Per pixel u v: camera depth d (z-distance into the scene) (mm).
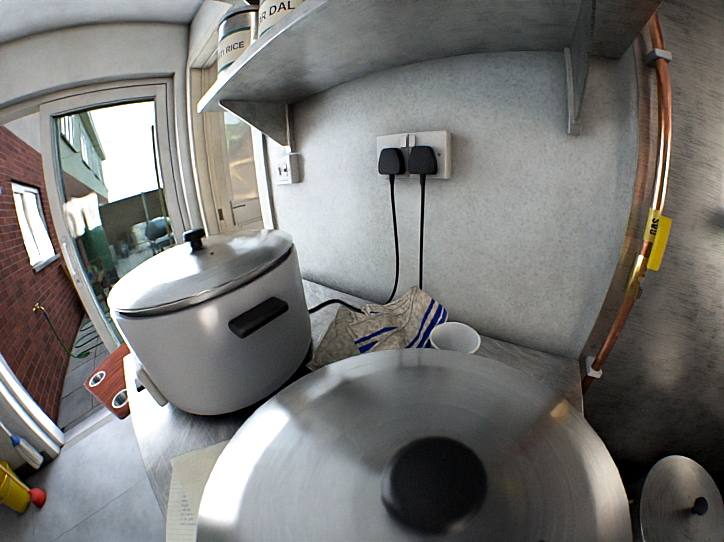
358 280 654
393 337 405
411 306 452
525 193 343
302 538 60
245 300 268
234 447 108
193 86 907
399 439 105
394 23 215
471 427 107
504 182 357
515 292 417
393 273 575
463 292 485
